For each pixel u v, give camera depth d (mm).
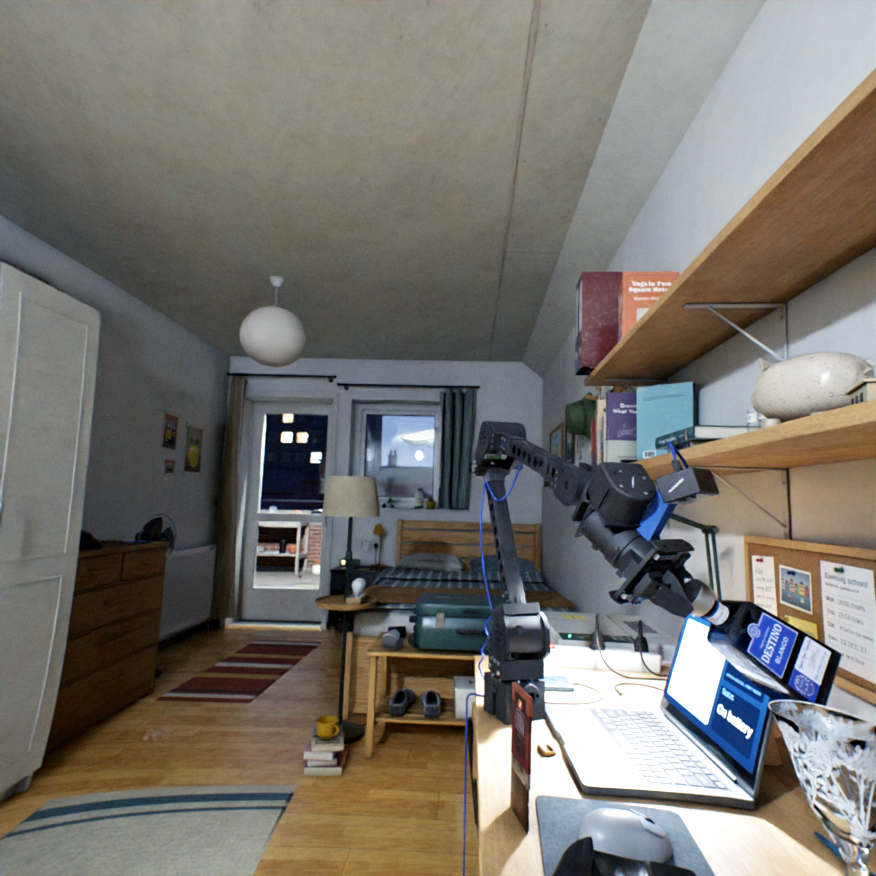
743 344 1402
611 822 673
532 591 3740
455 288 3589
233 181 2491
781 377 887
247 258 3261
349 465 5360
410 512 5248
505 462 1281
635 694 1238
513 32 1692
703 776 850
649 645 1568
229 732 2882
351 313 4122
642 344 1535
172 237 3044
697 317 1316
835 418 648
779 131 1303
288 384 5426
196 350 4823
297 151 2263
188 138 2222
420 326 4365
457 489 5050
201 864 1907
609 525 739
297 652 4355
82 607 2817
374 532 4984
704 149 1697
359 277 3466
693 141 1786
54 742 2749
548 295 3636
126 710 3185
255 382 5443
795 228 910
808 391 850
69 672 2766
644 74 1791
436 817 2157
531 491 5216
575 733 979
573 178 2387
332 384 5406
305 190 2535
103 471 3675
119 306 3803
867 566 955
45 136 2311
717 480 1525
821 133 714
